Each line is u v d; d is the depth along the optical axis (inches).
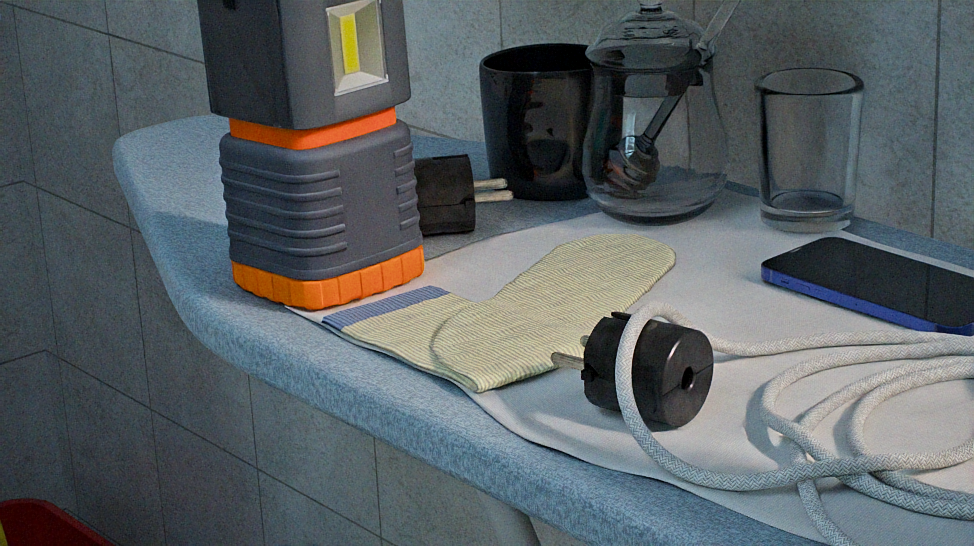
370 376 38.48
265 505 76.96
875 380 36.59
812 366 37.36
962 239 47.10
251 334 40.99
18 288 87.48
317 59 39.91
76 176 82.27
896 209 48.44
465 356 38.19
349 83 40.72
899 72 47.28
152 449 83.32
